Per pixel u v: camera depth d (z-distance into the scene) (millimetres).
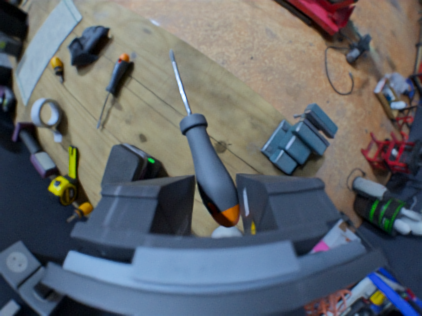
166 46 333
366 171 1549
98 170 353
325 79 1356
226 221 121
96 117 335
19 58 240
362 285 414
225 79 360
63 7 247
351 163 1505
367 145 1505
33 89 281
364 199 1428
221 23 1195
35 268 124
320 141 306
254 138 385
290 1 1092
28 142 262
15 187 204
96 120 336
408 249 897
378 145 1506
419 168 919
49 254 192
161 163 370
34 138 306
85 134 336
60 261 206
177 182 76
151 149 363
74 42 250
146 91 344
